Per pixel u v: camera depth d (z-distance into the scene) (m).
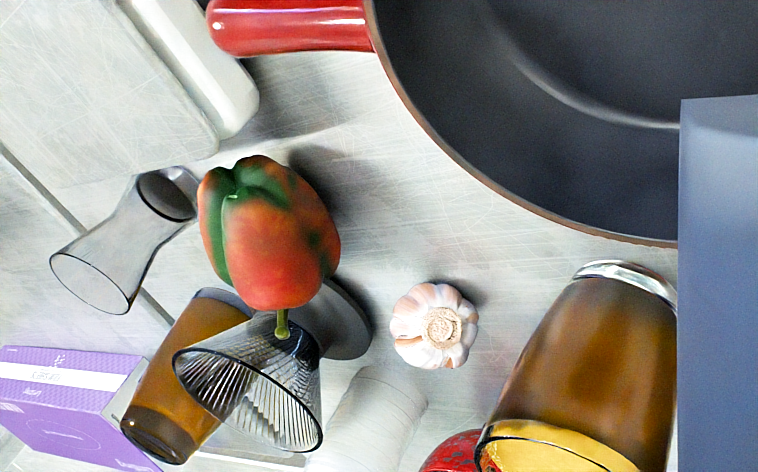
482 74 0.345
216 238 0.462
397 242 0.494
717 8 0.298
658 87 0.332
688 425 0.063
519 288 0.474
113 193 0.605
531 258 0.450
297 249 0.454
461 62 0.340
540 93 0.352
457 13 0.334
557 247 0.434
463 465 0.541
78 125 0.459
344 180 0.473
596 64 0.336
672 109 0.336
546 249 0.439
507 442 0.380
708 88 0.323
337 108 0.431
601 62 0.335
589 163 0.347
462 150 0.338
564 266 0.443
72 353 0.894
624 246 0.412
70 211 0.658
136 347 0.815
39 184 0.668
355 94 0.417
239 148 0.495
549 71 0.349
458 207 0.446
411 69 0.325
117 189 0.598
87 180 0.501
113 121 0.441
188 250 0.619
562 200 0.341
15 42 0.427
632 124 0.347
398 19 0.315
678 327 0.083
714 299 0.054
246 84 0.425
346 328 0.572
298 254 0.455
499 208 0.432
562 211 0.338
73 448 0.921
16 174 0.656
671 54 0.319
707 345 0.057
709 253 0.054
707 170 0.052
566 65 0.343
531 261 0.452
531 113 0.351
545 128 0.351
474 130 0.343
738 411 0.054
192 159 0.434
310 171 0.481
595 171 0.345
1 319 0.929
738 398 0.053
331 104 0.431
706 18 0.303
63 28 0.400
